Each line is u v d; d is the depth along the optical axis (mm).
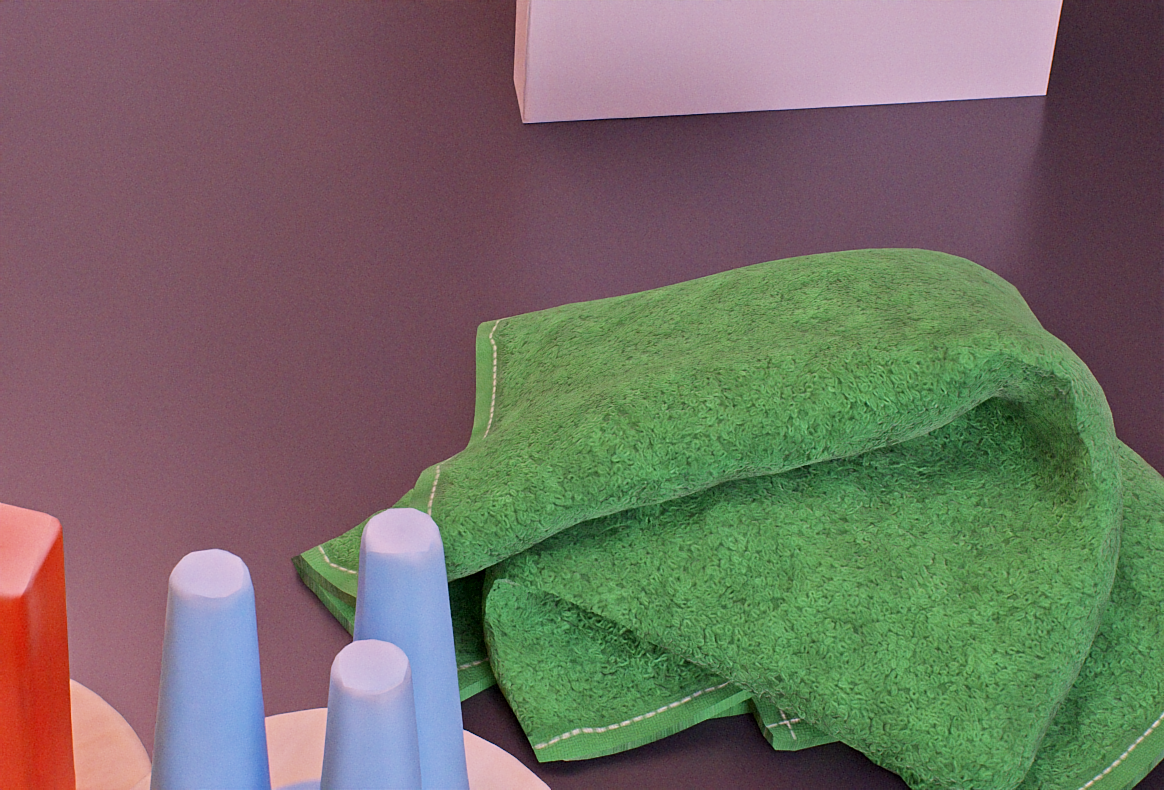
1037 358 714
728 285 771
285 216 856
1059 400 717
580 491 709
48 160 869
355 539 760
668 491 713
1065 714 726
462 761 480
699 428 712
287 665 741
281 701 733
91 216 853
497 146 880
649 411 715
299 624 750
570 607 731
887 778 723
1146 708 727
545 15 865
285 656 743
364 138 881
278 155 874
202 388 807
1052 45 894
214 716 455
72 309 826
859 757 727
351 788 441
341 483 784
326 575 750
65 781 587
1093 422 717
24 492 778
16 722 561
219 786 463
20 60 900
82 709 613
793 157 882
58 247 844
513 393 772
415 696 464
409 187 867
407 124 886
